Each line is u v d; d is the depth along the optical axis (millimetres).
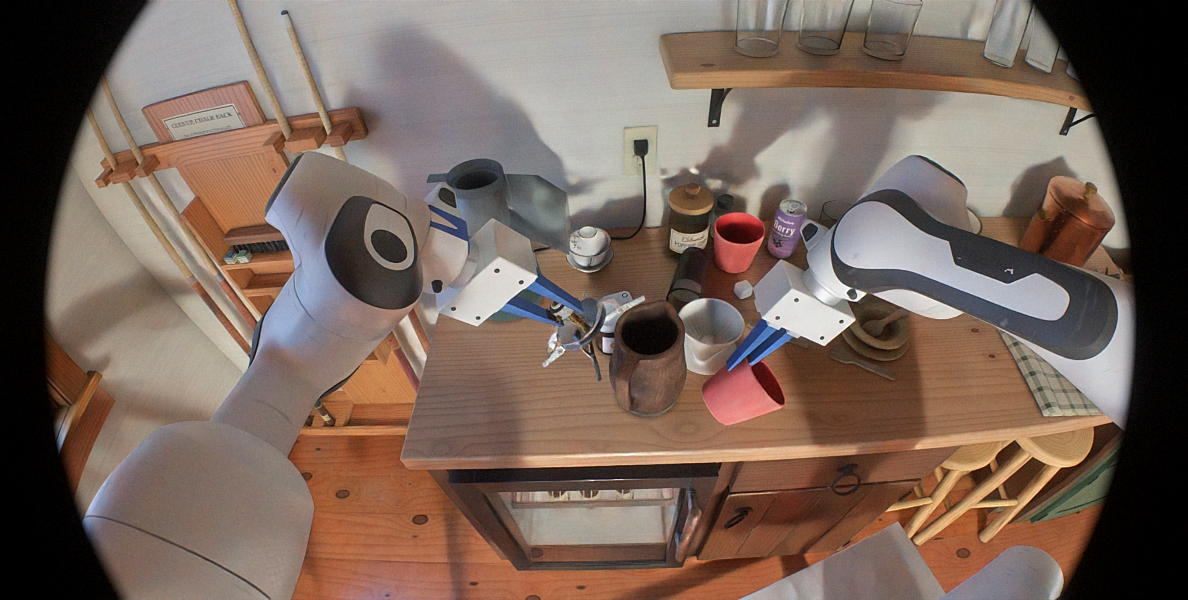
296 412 366
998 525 1330
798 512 1053
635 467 864
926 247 372
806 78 693
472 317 567
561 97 915
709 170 1039
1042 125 909
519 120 950
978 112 905
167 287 1305
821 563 802
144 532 162
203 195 1042
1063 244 897
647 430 797
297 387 382
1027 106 880
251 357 392
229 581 174
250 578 183
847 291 554
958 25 774
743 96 910
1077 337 273
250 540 190
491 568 1509
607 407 830
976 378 811
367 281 352
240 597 176
